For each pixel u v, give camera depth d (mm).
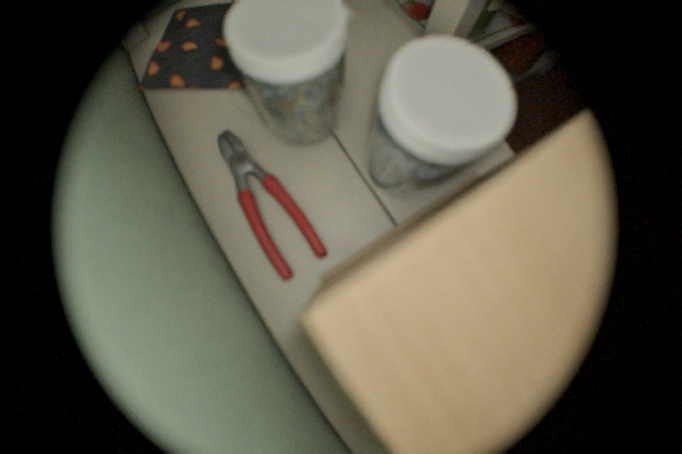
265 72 158
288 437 159
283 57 150
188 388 112
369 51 287
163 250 164
